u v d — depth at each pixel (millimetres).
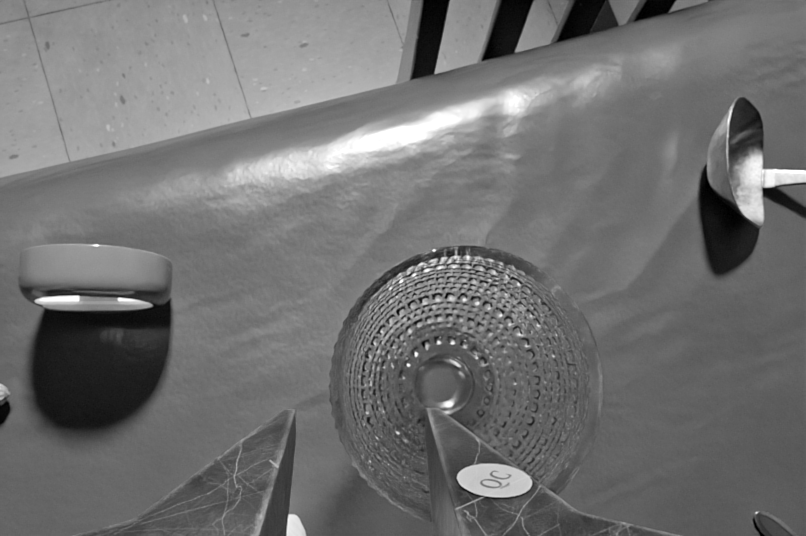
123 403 342
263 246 364
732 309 400
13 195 363
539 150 396
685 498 376
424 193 382
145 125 1136
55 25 1144
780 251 412
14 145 1099
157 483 338
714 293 400
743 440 387
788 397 395
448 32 1249
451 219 383
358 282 370
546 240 391
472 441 114
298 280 365
